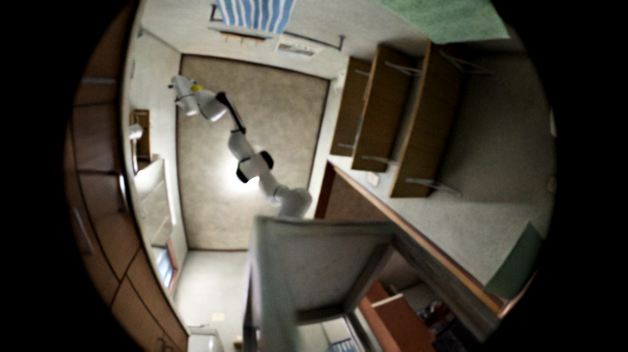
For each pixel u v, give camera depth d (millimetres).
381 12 532
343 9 576
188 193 1991
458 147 655
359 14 587
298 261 401
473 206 570
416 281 5202
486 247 487
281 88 1912
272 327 149
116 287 259
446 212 685
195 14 675
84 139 201
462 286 252
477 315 185
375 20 601
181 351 513
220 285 1866
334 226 381
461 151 641
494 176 499
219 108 831
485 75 513
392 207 1009
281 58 1457
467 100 607
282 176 2297
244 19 597
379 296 1352
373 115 923
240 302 1727
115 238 303
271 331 144
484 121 540
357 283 508
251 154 931
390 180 1047
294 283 429
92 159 232
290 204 706
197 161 1903
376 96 889
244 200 2253
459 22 314
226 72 1679
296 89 1965
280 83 1889
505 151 460
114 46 220
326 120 2059
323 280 460
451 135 688
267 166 890
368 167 1036
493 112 500
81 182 198
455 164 666
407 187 712
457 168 655
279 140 2119
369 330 992
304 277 431
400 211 947
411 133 616
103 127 258
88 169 220
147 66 939
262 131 2020
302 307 489
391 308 1232
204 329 933
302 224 357
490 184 512
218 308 1575
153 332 358
